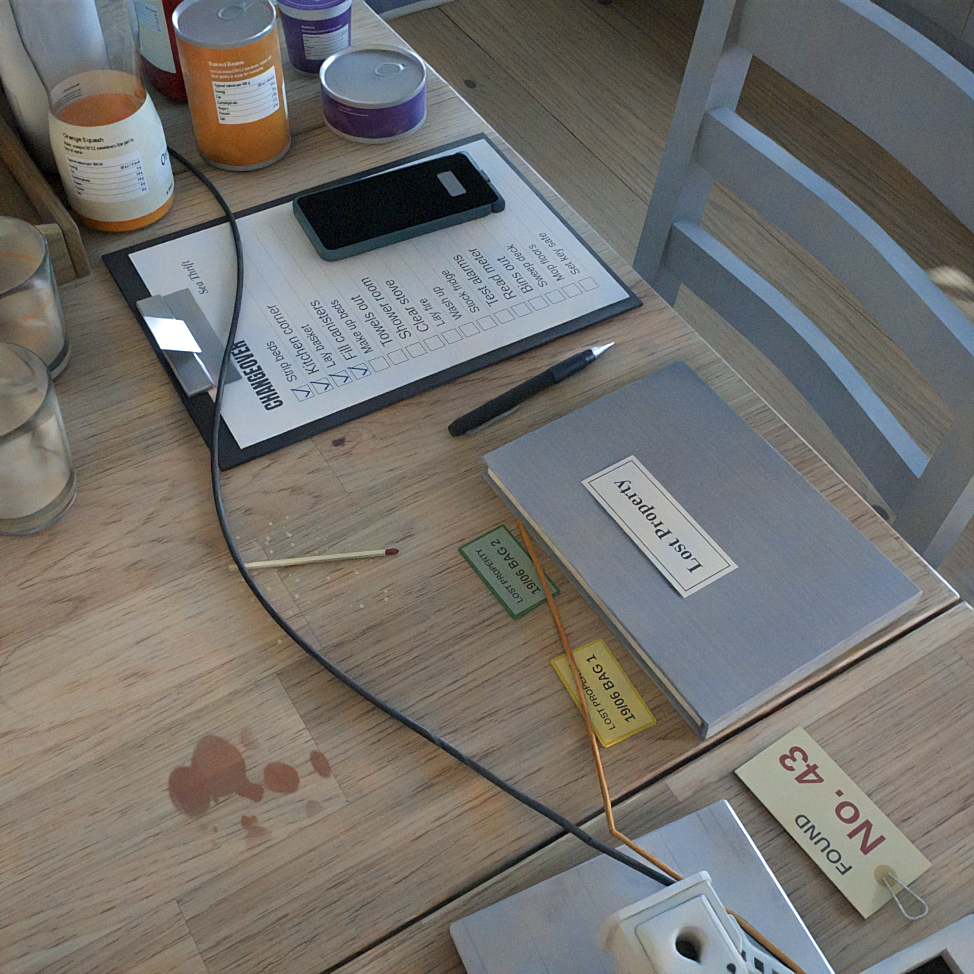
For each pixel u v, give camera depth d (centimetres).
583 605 70.6
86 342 83.0
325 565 72.0
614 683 67.3
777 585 69.6
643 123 226.6
